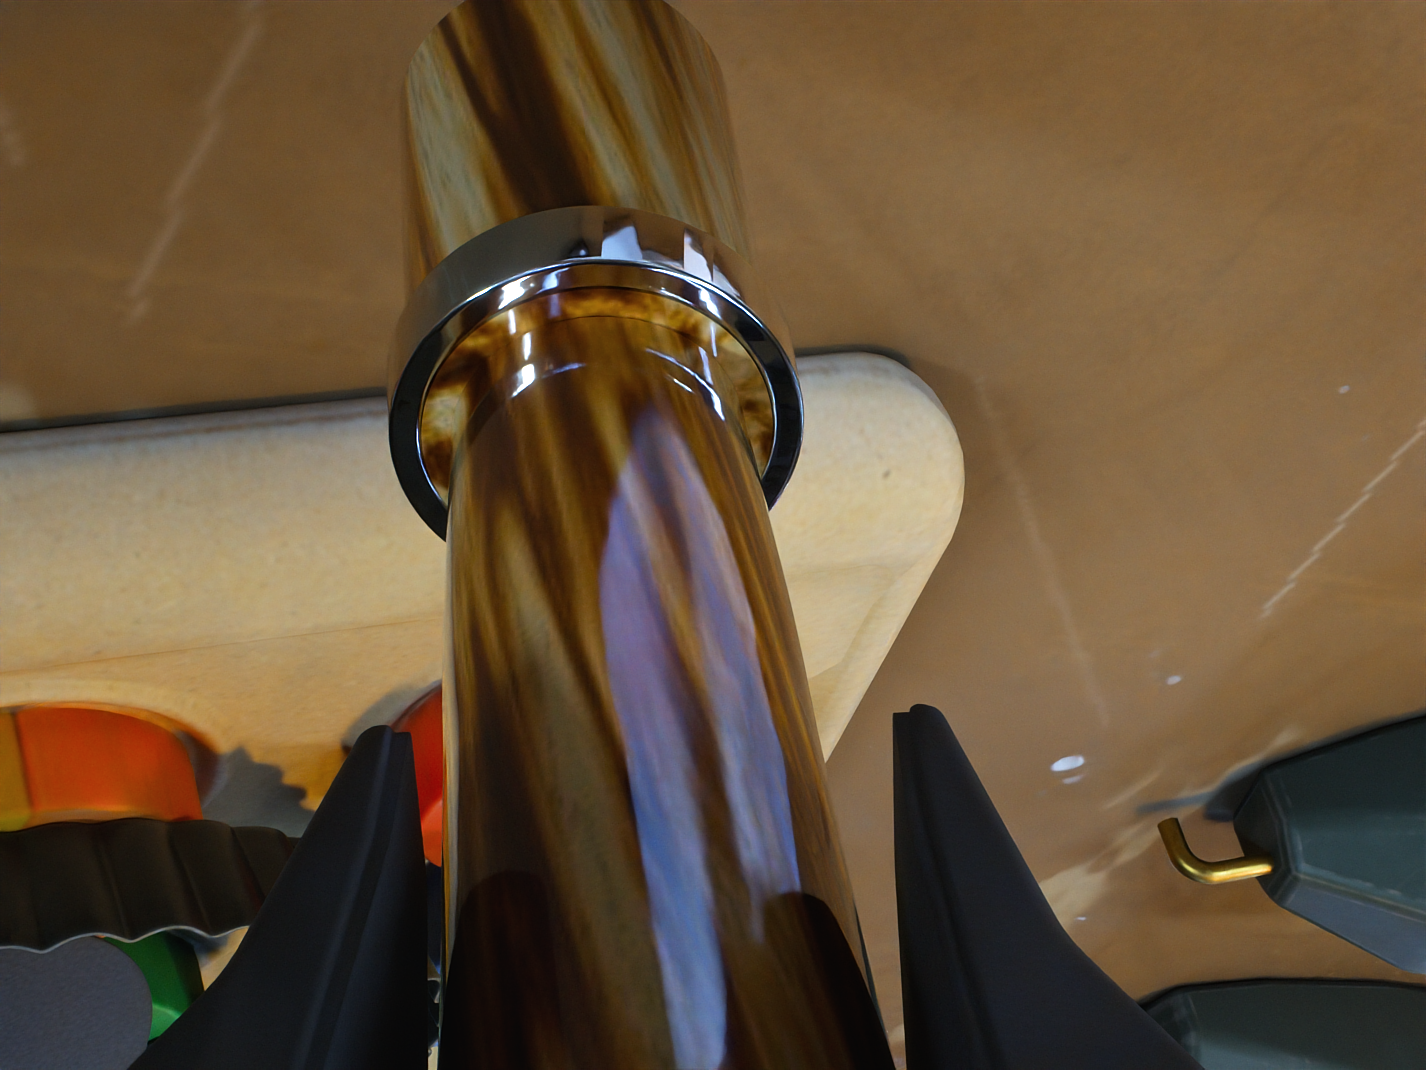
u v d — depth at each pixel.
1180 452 0.440
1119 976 0.634
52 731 0.372
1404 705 0.550
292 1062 0.146
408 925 0.173
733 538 0.202
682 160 0.232
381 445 0.364
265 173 0.325
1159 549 0.466
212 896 0.374
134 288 0.335
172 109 0.311
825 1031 0.169
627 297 0.217
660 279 0.216
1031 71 0.349
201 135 0.316
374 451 0.363
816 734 0.197
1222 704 0.525
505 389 0.214
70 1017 0.420
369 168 0.329
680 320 0.219
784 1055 0.165
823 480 0.388
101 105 0.308
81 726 0.375
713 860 0.175
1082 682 0.500
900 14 0.333
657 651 0.189
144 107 0.310
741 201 0.239
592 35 0.240
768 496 0.232
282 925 0.157
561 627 0.191
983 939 0.155
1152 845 0.574
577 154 0.227
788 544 0.392
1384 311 0.422
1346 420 0.447
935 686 0.485
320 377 0.360
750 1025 0.166
